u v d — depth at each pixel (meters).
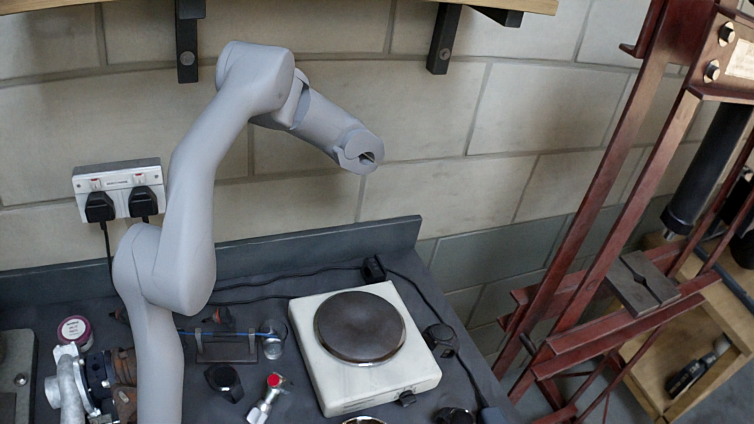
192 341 0.810
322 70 0.753
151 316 0.379
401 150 0.919
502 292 1.420
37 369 0.698
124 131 0.690
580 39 0.901
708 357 1.577
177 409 0.413
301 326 0.805
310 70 0.746
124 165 0.706
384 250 1.054
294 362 0.810
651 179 0.677
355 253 1.026
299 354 0.825
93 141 0.679
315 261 0.997
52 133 0.642
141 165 0.711
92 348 0.757
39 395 0.662
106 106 0.654
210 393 0.736
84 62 0.600
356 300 0.848
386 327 0.808
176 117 0.711
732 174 1.004
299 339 0.802
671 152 0.653
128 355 0.663
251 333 0.763
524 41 0.853
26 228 0.718
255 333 0.769
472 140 0.968
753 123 1.455
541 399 1.803
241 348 0.803
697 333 1.881
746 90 0.620
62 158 0.673
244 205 0.867
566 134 1.066
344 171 0.905
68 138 0.658
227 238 0.901
